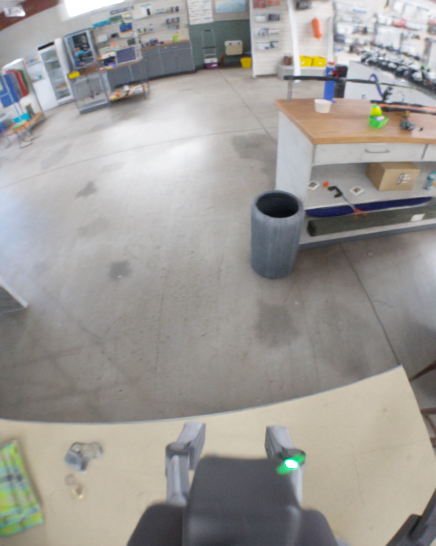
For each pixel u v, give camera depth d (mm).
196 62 6156
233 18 5293
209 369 1385
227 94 4332
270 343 1450
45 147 3784
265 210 1625
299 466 103
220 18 5265
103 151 3234
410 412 383
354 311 1515
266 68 5041
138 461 382
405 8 3647
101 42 5068
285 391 1272
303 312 1551
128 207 2347
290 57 4607
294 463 99
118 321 1613
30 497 310
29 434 404
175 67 5731
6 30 4137
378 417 390
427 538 161
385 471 327
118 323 1604
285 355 1396
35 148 3867
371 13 3944
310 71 4821
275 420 416
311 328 1480
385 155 1254
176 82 5388
